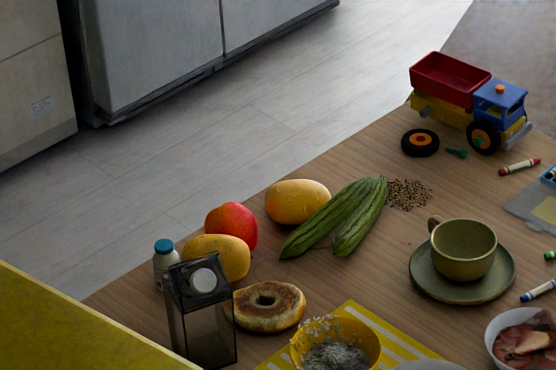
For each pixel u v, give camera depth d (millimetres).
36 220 3252
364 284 1932
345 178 2126
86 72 3382
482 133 2133
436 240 1926
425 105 2211
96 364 1035
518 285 1917
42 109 3352
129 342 1053
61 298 1100
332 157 2170
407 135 2181
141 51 3361
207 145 3462
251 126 3519
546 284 1901
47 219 3254
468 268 1871
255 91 3644
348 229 1971
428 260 1954
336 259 1977
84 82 3412
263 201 2090
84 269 3106
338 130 3489
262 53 3791
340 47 3798
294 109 3571
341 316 1880
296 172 2143
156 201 3291
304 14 3735
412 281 1933
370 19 3908
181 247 2012
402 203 2072
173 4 3368
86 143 3490
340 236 1956
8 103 3269
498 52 2933
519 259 1960
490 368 1794
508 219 2032
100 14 3214
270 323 1840
